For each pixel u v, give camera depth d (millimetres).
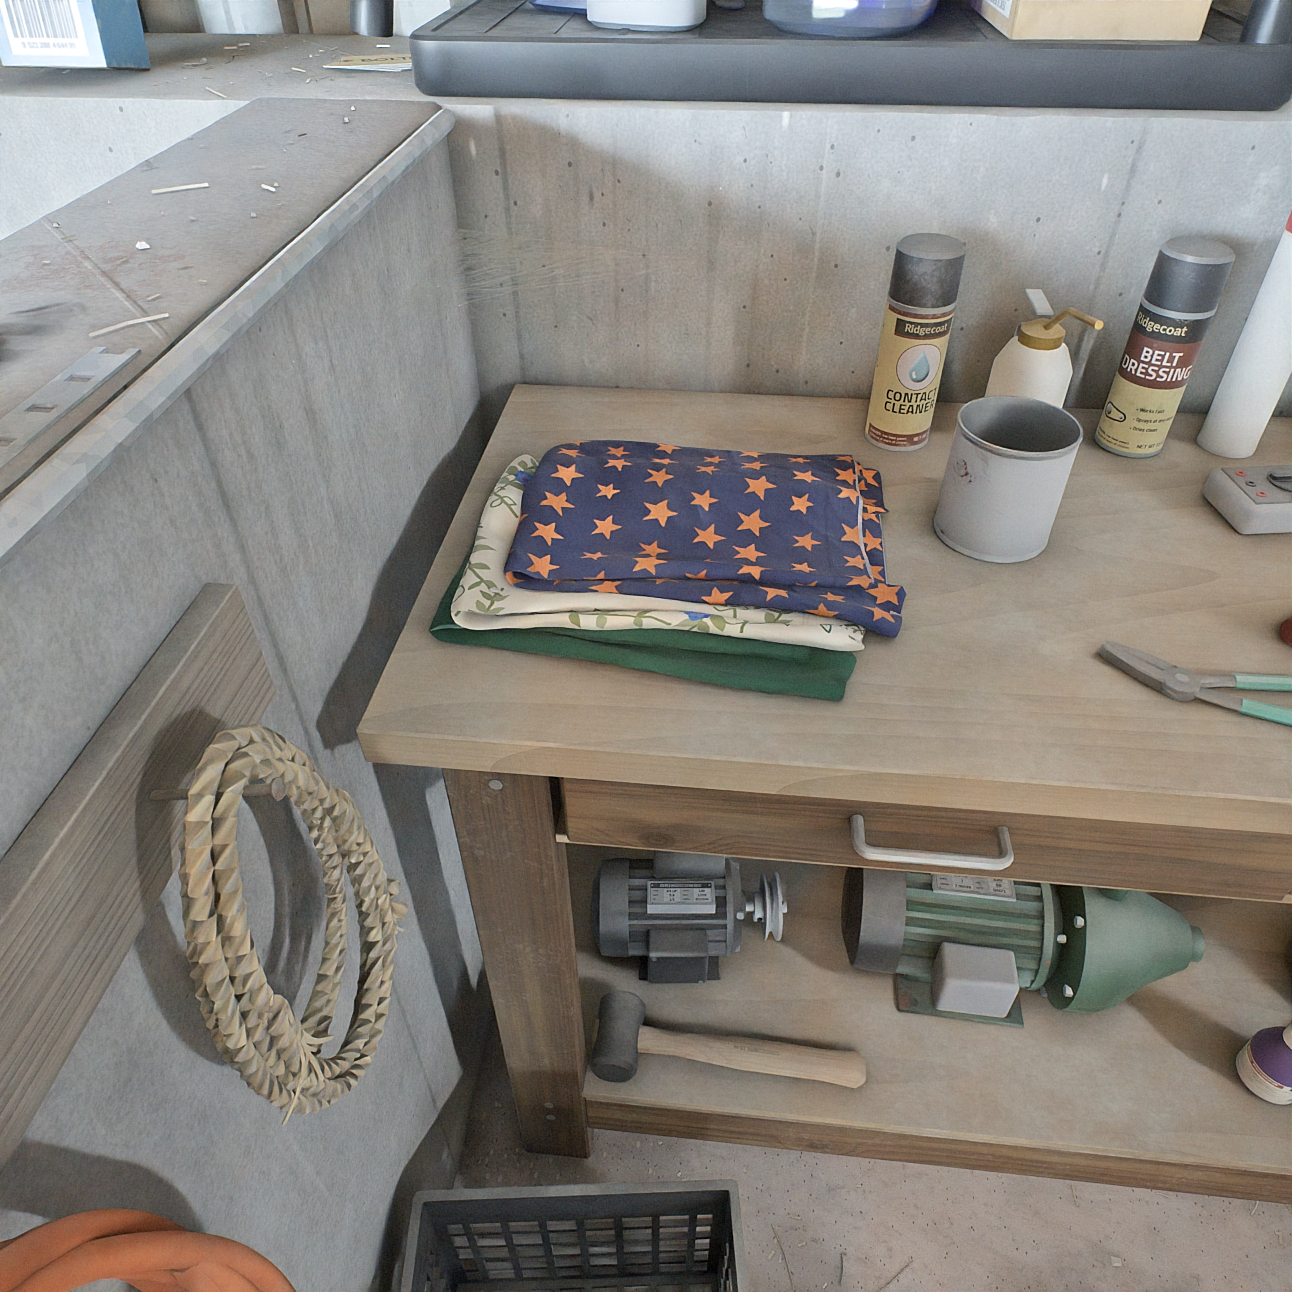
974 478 808
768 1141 1181
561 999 1003
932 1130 1116
